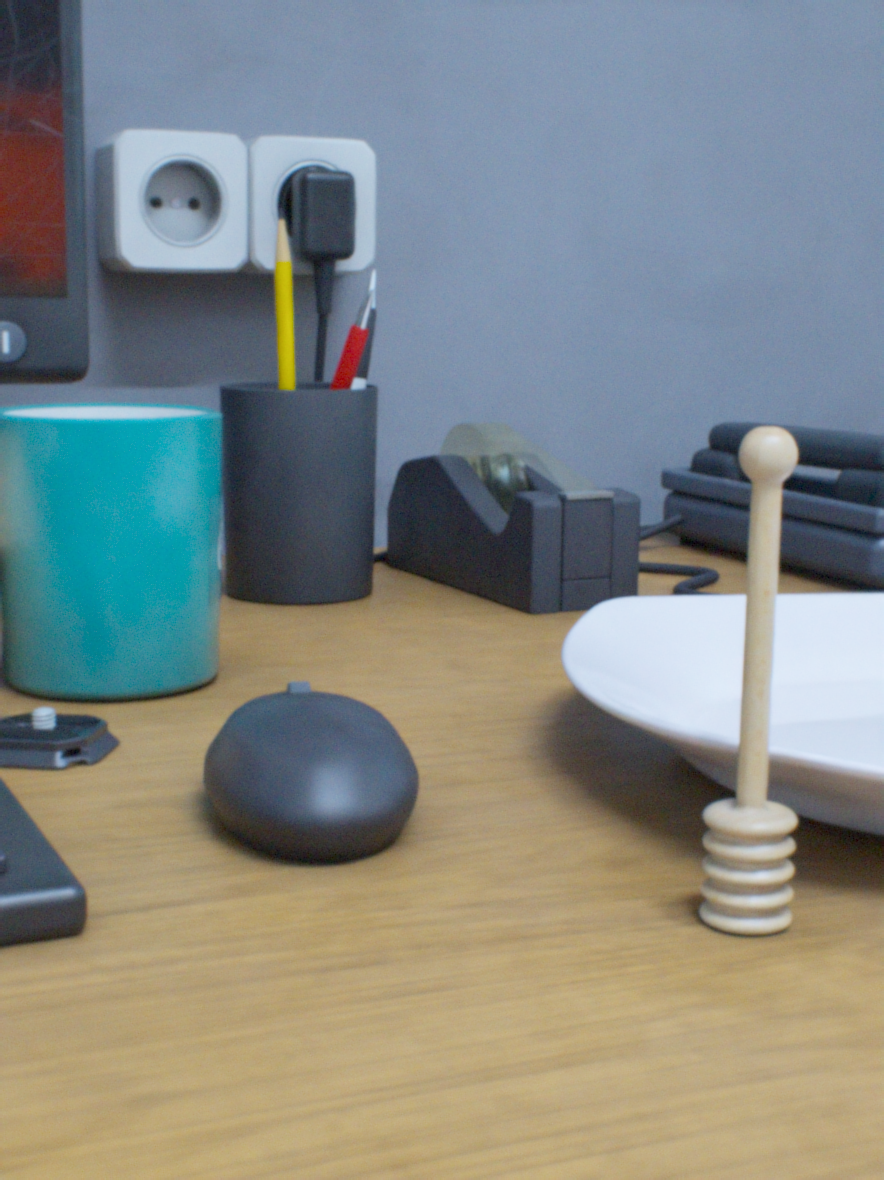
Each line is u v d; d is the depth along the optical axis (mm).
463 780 495
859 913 392
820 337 1049
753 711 374
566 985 349
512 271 962
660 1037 326
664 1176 274
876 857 431
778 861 377
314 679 621
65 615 573
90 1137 285
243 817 424
